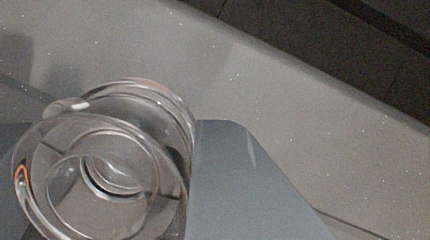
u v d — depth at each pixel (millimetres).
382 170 172
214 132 103
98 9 151
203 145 97
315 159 169
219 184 83
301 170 170
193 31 156
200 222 73
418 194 176
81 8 151
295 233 70
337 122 167
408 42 701
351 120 167
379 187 174
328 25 713
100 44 154
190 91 160
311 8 705
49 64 154
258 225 72
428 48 674
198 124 107
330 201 174
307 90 163
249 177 85
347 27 716
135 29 154
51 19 151
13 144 100
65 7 150
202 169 88
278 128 165
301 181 171
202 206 77
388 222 178
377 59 731
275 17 704
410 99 751
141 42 155
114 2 151
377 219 177
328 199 173
